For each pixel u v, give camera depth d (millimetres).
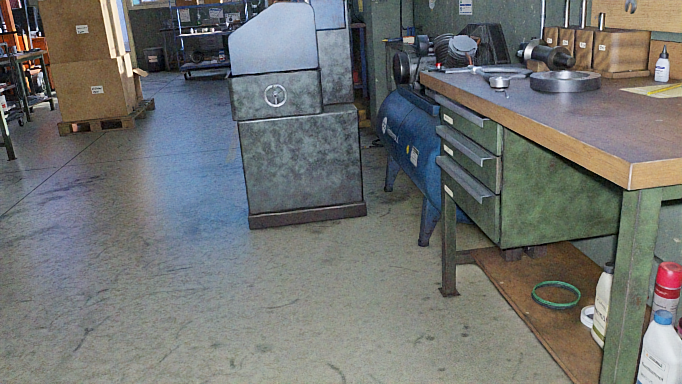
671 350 1147
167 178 3896
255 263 2505
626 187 807
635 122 1017
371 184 3455
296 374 1728
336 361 1778
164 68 11567
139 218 3163
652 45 1515
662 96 1230
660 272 1426
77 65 5468
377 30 4287
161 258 2622
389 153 3224
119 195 3601
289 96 2674
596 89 1365
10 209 3484
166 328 2031
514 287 1782
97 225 3101
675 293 1415
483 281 2203
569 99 1264
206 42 11183
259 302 2170
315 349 1849
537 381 1611
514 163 1428
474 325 1915
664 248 1658
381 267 2383
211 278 2392
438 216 2502
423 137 2417
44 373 1804
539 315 1617
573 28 1717
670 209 1613
